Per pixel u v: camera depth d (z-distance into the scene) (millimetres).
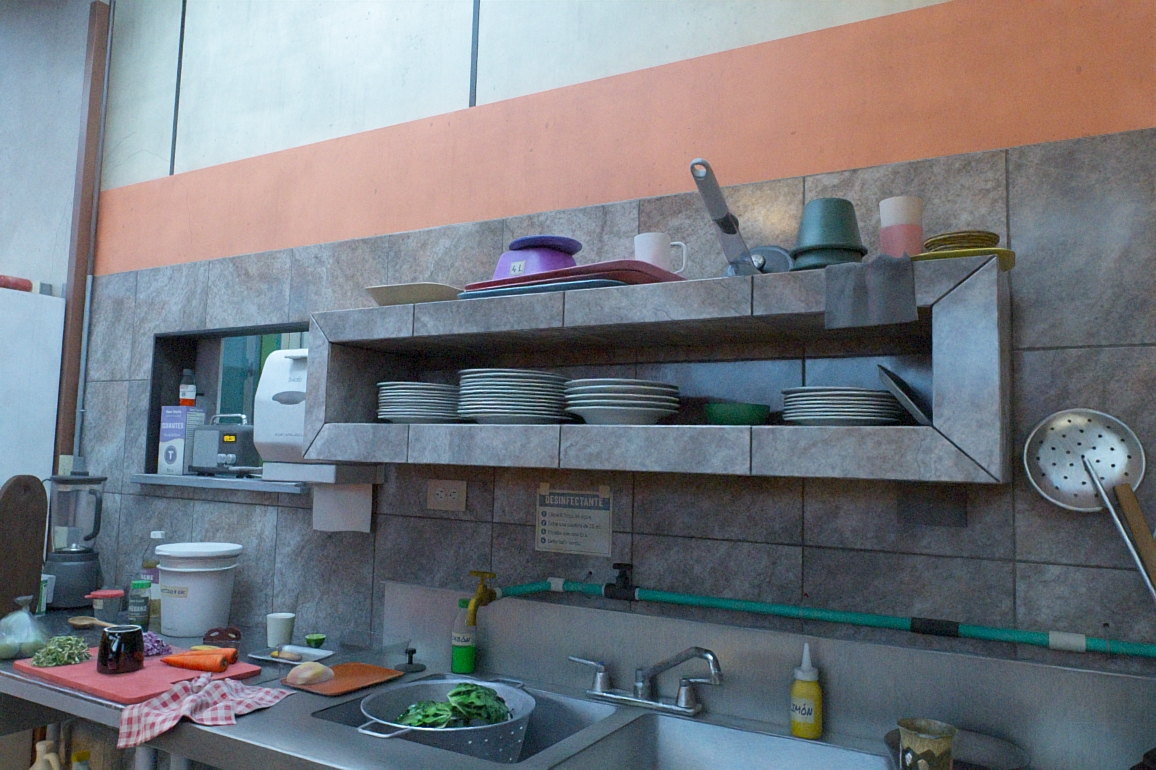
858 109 1624
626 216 1846
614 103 1895
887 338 1553
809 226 1443
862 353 1573
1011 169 1474
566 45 2037
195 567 2151
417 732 1475
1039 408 1421
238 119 2625
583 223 1899
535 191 1981
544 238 1670
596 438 1493
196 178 2619
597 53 1991
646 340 1681
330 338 1838
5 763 2624
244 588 2339
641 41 1935
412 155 2182
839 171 1624
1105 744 1319
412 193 2170
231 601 2360
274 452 2061
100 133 2857
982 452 1187
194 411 2602
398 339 1766
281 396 2038
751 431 1358
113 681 1678
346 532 2169
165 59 2845
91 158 2873
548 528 1871
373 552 2119
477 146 2078
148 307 2669
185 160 2740
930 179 1540
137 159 2874
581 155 1927
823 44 1669
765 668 1593
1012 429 1429
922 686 1457
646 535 1756
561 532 1854
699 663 1658
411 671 1870
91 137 2874
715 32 1845
